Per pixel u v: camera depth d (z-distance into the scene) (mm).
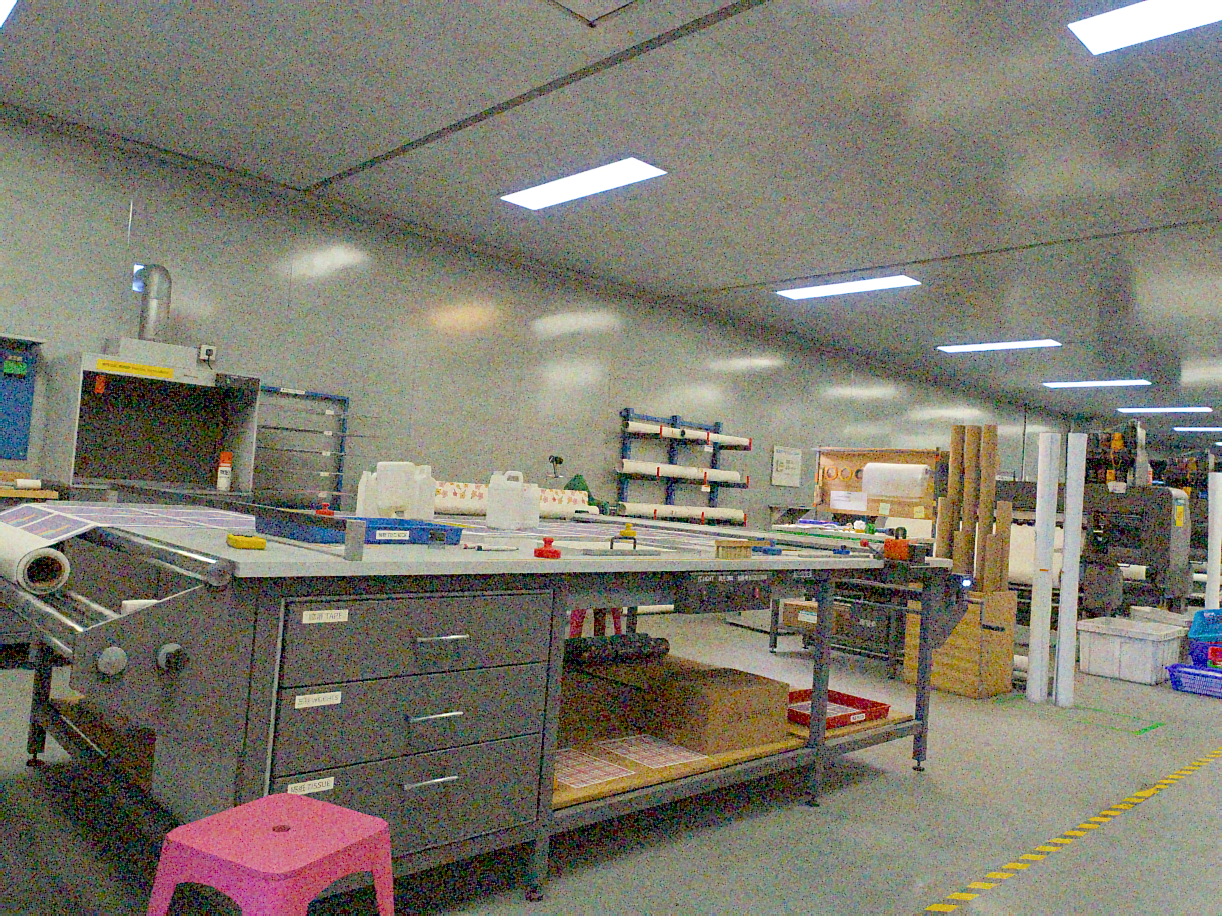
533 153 4896
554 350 7405
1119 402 13033
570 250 6856
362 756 1958
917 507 6153
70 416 4534
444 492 6189
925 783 3570
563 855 2619
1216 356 9122
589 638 4515
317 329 5987
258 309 5713
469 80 4056
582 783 2586
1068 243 5785
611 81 3962
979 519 5736
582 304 7607
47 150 4900
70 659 1951
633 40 3587
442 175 5363
